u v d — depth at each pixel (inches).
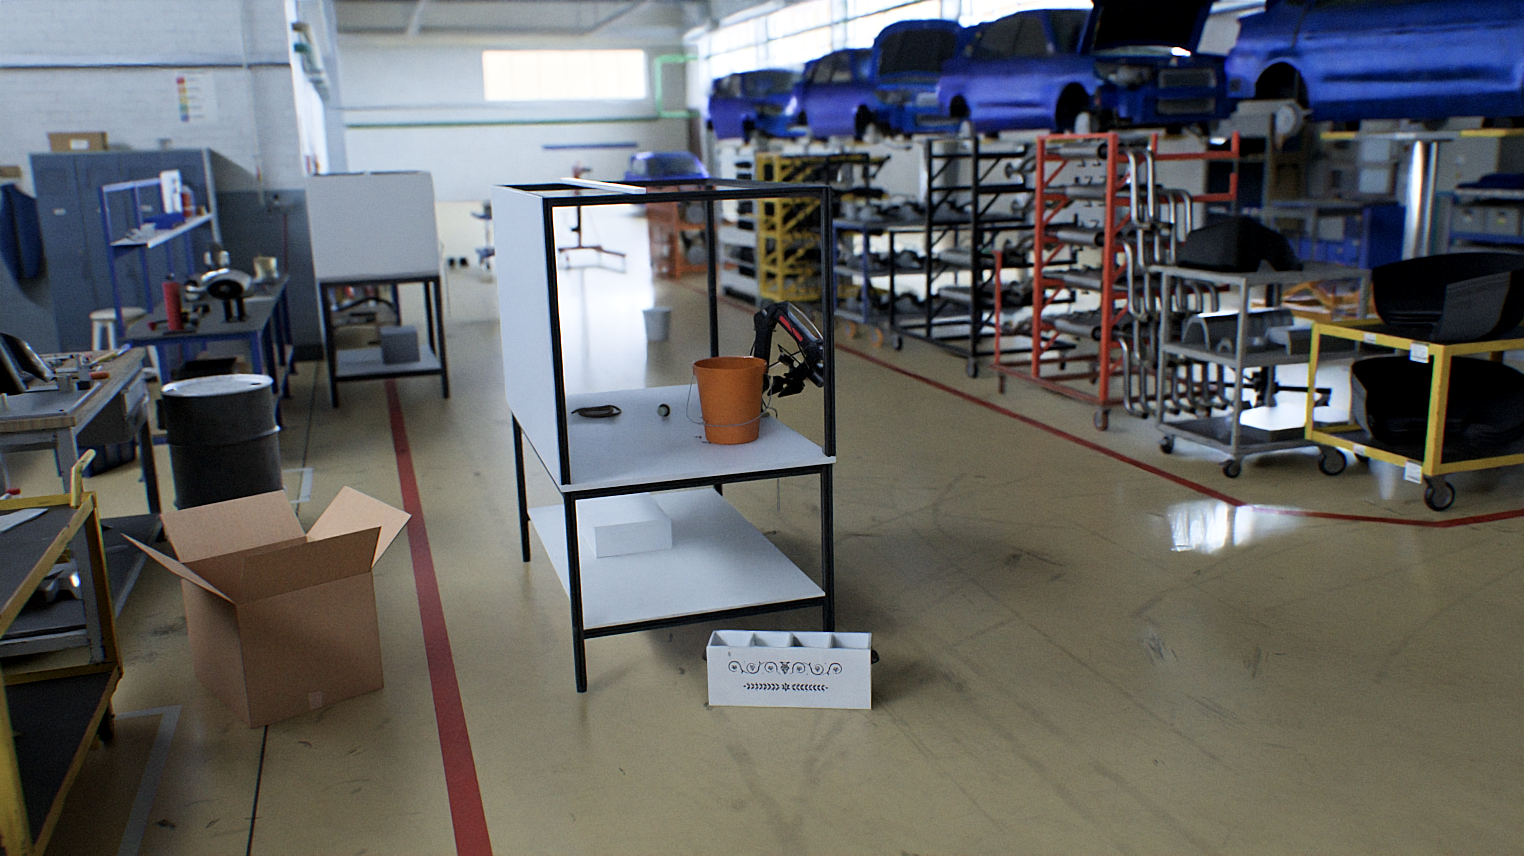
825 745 145.83
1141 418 278.19
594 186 174.53
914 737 147.14
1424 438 245.01
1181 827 126.65
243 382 228.78
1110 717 150.74
